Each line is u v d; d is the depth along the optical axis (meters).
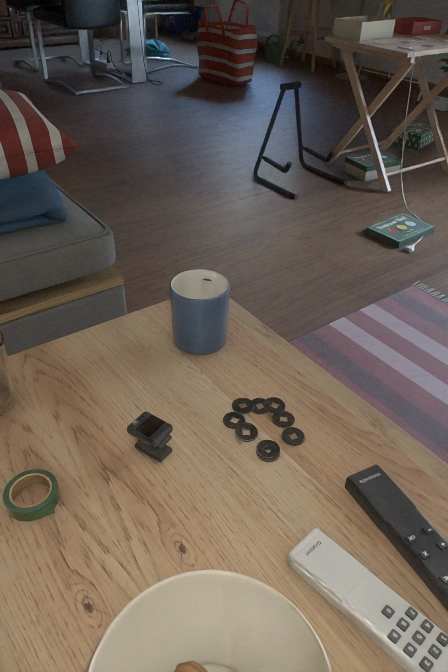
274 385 0.708
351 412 0.672
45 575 0.493
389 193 2.368
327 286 1.728
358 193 2.359
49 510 0.540
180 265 1.812
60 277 1.063
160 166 2.564
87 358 0.743
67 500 0.558
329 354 1.438
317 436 0.638
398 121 3.299
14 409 0.661
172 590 0.425
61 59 4.564
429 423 1.243
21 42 4.870
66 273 1.066
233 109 3.422
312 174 2.531
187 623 0.433
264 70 4.418
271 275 1.774
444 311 1.619
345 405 0.682
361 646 0.451
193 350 0.745
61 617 0.463
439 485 0.586
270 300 1.653
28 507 0.533
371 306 1.630
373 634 0.446
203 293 0.777
